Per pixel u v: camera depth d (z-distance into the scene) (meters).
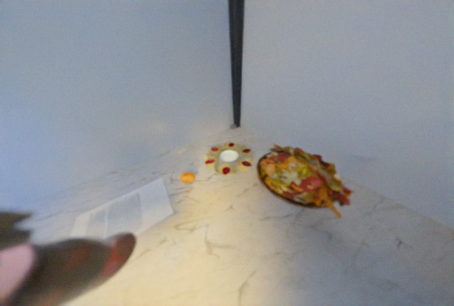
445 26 0.144
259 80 0.410
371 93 0.227
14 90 0.216
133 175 0.455
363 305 0.191
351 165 0.350
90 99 0.283
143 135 0.436
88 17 0.205
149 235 0.287
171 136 0.520
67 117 0.283
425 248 0.242
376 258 0.234
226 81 0.471
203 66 0.377
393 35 0.173
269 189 0.267
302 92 0.324
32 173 0.326
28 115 0.246
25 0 0.168
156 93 0.356
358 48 0.205
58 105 0.260
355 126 0.281
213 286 0.215
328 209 0.315
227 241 0.269
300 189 0.236
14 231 0.072
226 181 0.408
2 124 0.236
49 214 0.344
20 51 0.193
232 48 0.377
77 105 0.277
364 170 0.330
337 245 0.253
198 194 0.372
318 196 0.219
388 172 0.289
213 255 0.250
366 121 0.259
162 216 0.322
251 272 0.227
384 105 0.224
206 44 0.337
